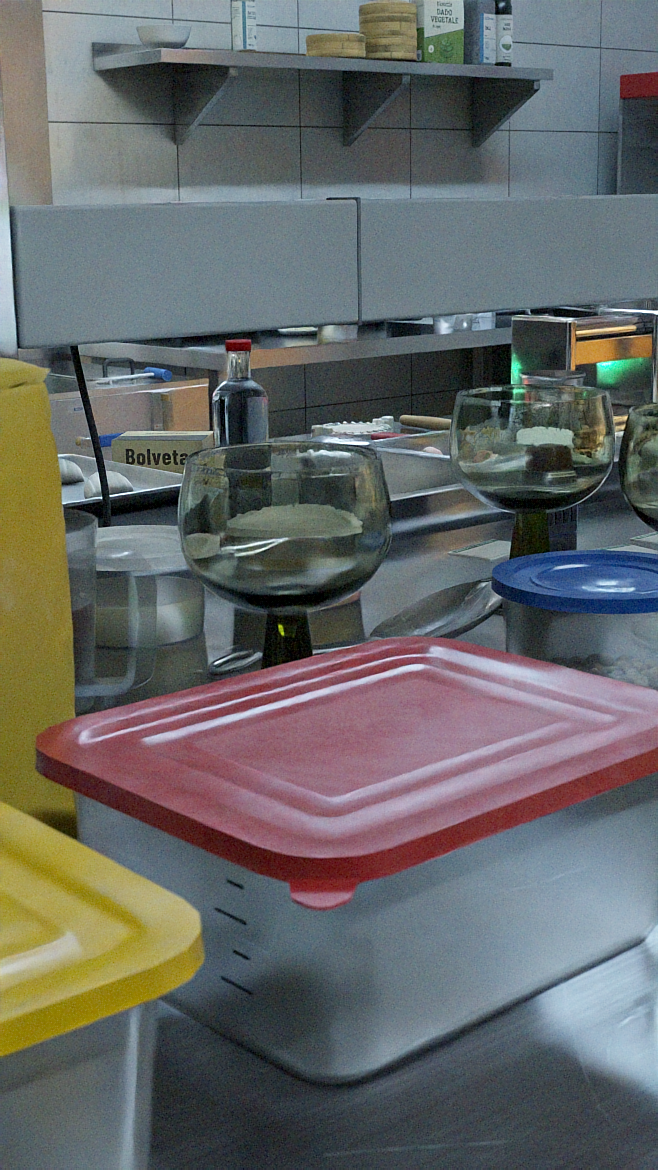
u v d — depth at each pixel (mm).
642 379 2336
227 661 1004
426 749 583
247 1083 534
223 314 1265
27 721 650
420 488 1643
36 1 3801
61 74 3874
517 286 1466
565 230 1494
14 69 3794
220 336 3854
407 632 1064
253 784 553
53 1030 399
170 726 616
